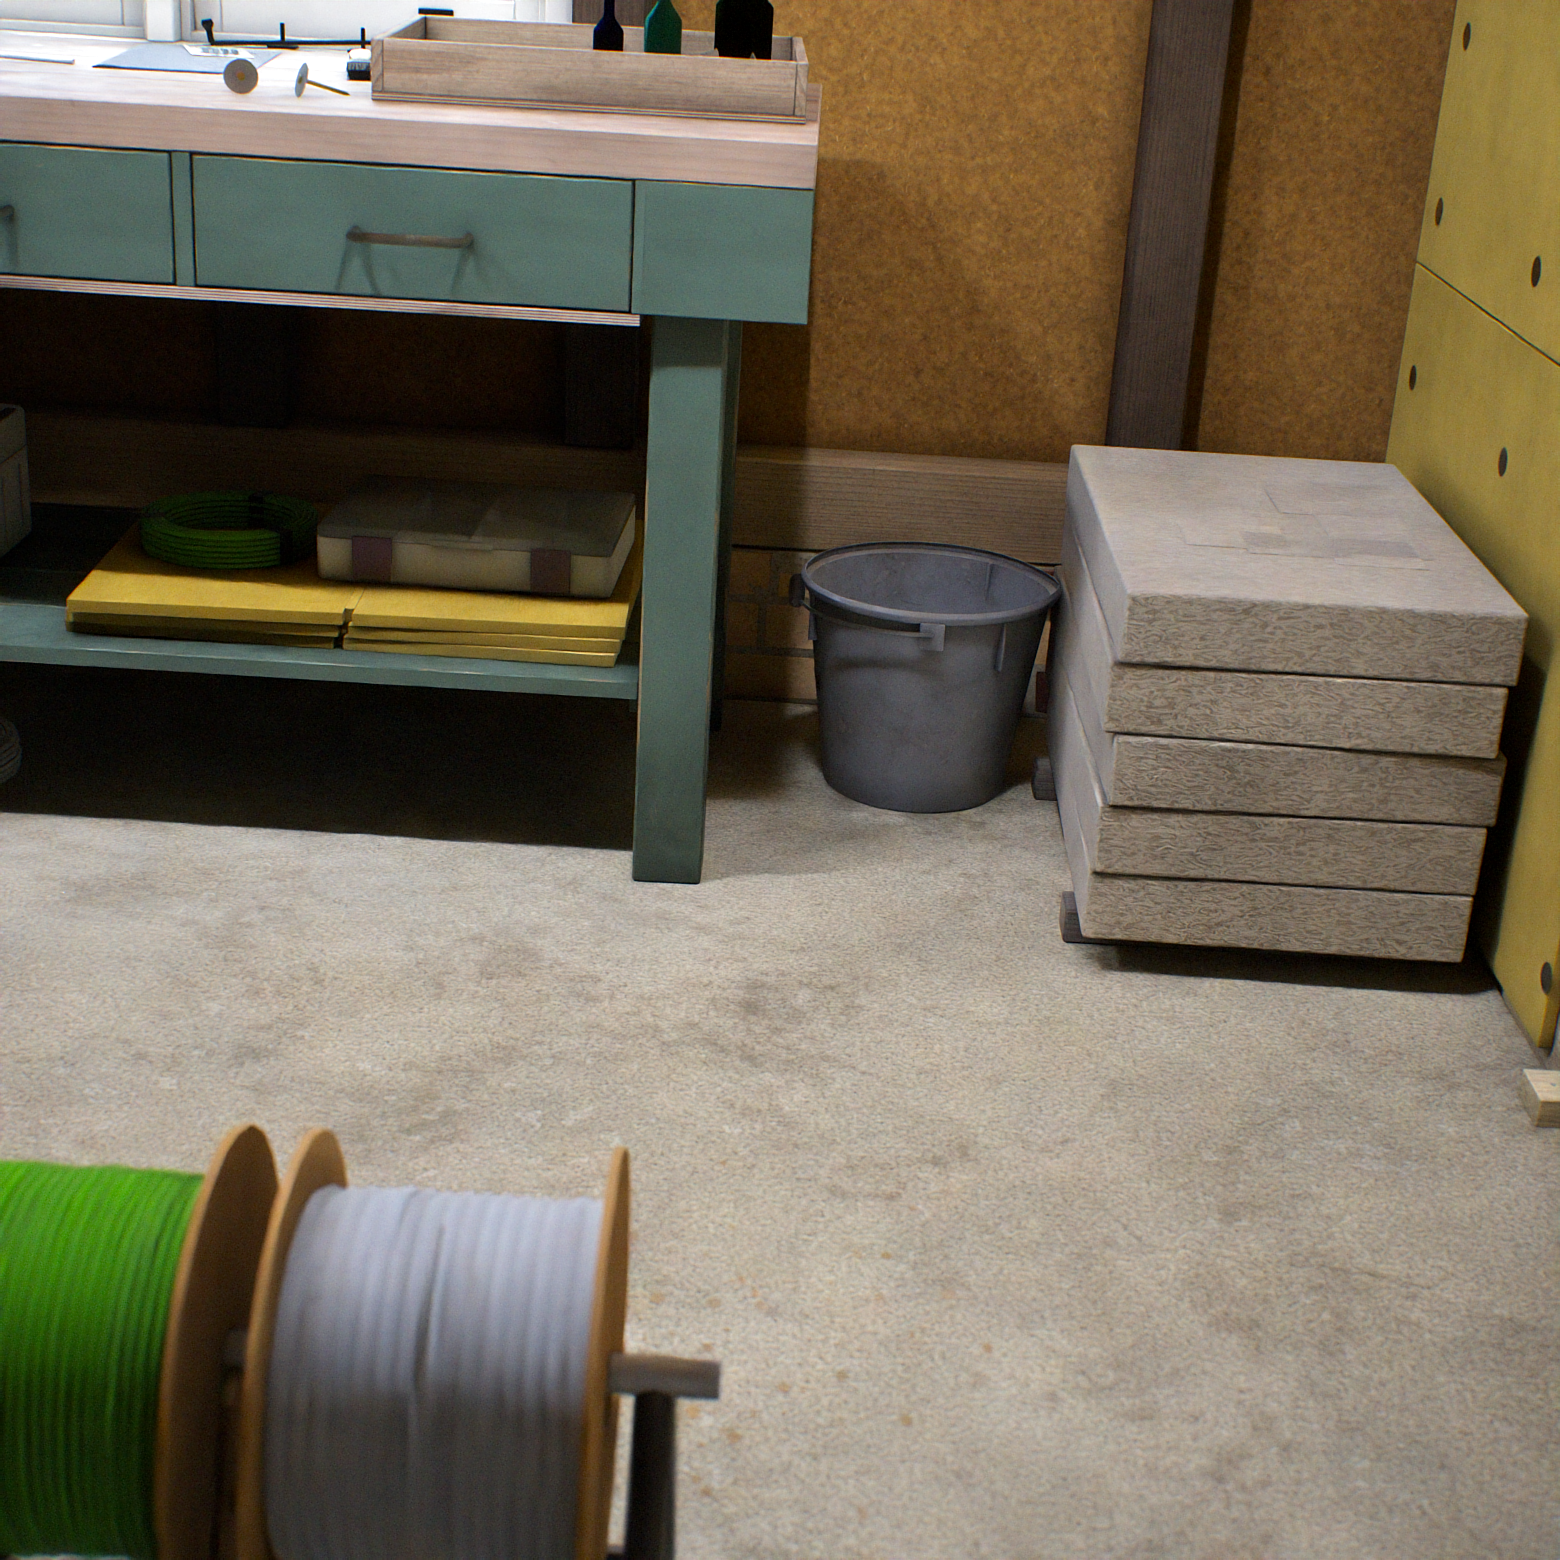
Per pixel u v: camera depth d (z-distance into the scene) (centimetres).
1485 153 262.6
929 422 306.9
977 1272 190.8
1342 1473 169.5
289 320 298.3
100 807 268.4
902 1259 191.9
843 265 299.6
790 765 292.8
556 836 268.1
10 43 270.2
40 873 251.1
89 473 304.2
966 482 302.0
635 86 237.6
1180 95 283.6
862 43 289.4
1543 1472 170.9
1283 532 250.1
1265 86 290.2
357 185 228.0
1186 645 228.8
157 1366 116.9
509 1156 203.2
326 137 226.3
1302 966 247.4
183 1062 215.2
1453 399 269.5
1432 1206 204.2
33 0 294.2
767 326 302.7
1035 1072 222.6
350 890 251.5
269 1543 120.3
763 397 306.1
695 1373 125.5
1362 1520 164.8
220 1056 216.6
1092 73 290.1
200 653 250.2
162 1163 199.0
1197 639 228.6
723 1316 183.1
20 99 225.7
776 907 253.7
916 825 277.1
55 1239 120.2
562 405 307.1
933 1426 171.8
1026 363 303.7
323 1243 121.2
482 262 230.5
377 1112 208.9
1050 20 287.9
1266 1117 217.1
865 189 296.0
